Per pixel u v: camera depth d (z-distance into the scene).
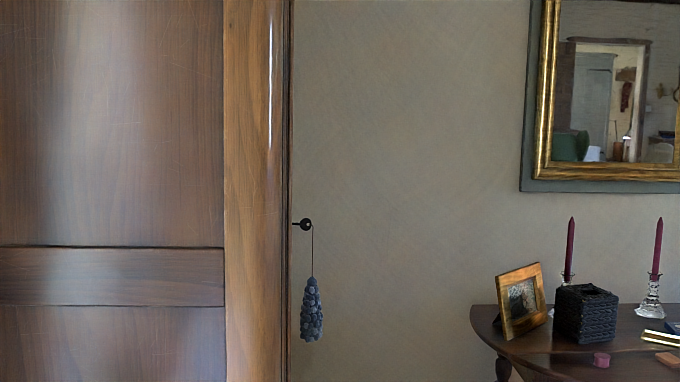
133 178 0.899
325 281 2.289
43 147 0.884
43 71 0.867
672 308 2.276
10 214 0.896
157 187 0.903
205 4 0.866
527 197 2.284
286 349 1.534
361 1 2.140
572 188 2.257
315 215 2.248
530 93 2.194
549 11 2.137
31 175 0.889
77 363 0.937
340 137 2.209
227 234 0.909
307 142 2.205
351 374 2.353
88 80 0.873
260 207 0.911
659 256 2.170
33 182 0.891
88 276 0.908
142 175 0.899
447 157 2.243
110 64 0.872
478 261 2.311
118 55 0.870
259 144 0.895
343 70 2.173
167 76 0.879
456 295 2.327
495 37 2.185
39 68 0.866
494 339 1.978
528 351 1.892
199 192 0.907
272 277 0.941
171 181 0.902
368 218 2.261
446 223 2.281
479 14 2.170
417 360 2.359
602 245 2.330
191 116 0.890
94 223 0.905
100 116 0.882
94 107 0.880
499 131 2.239
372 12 2.148
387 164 2.234
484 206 2.279
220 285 0.921
